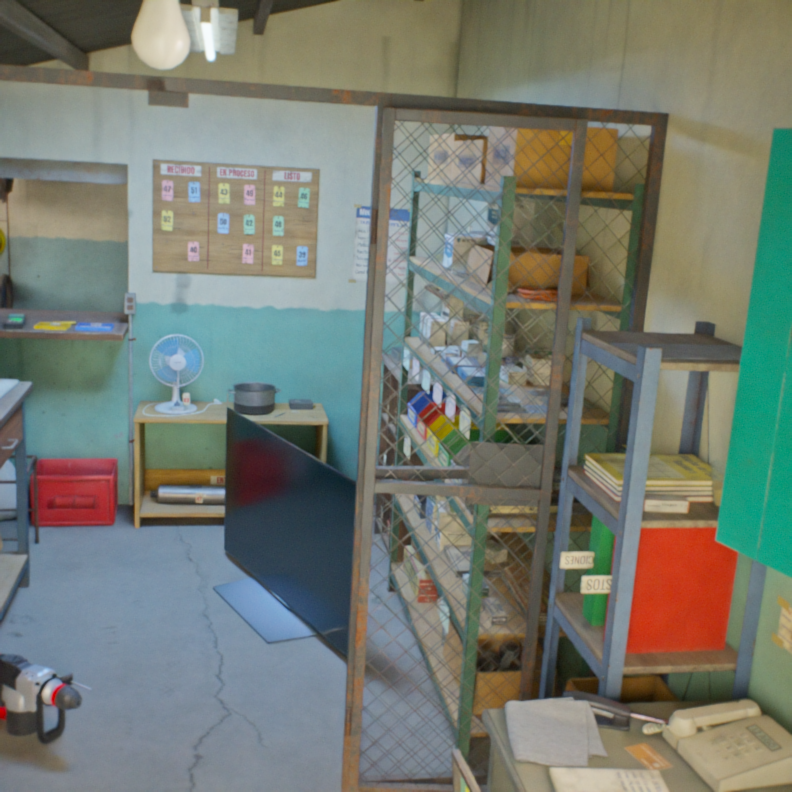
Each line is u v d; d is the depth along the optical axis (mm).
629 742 1981
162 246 5022
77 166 5032
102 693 3444
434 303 5349
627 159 2923
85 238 7640
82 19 3845
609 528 2141
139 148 4912
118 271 7739
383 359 4811
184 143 4941
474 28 4760
